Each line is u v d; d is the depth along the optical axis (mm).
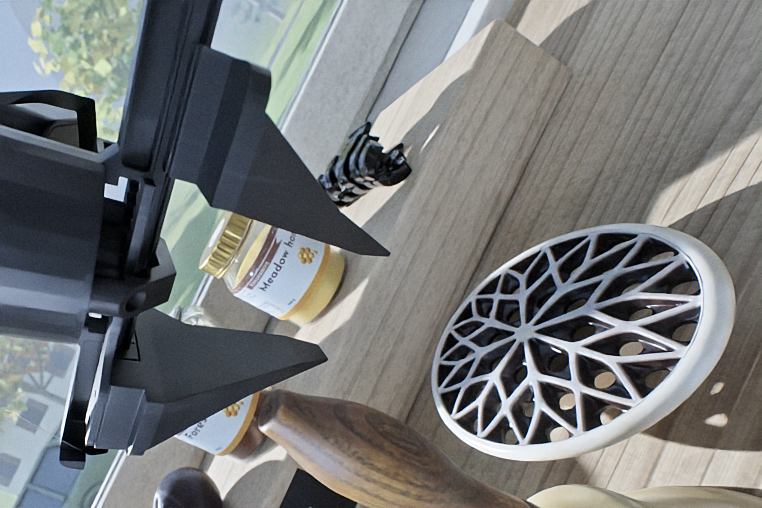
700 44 242
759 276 174
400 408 298
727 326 147
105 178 111
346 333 289
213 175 102
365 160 303
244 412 311
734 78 218
